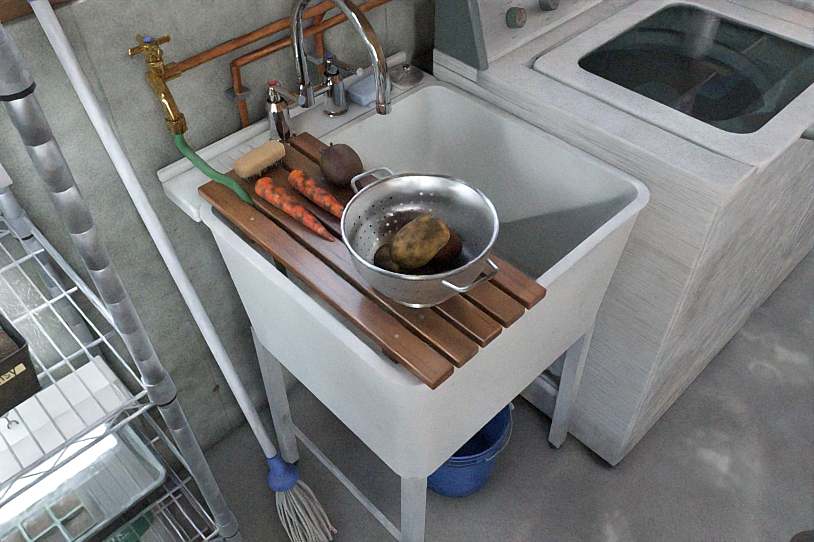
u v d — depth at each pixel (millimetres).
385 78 1066
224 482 1737
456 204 1012
